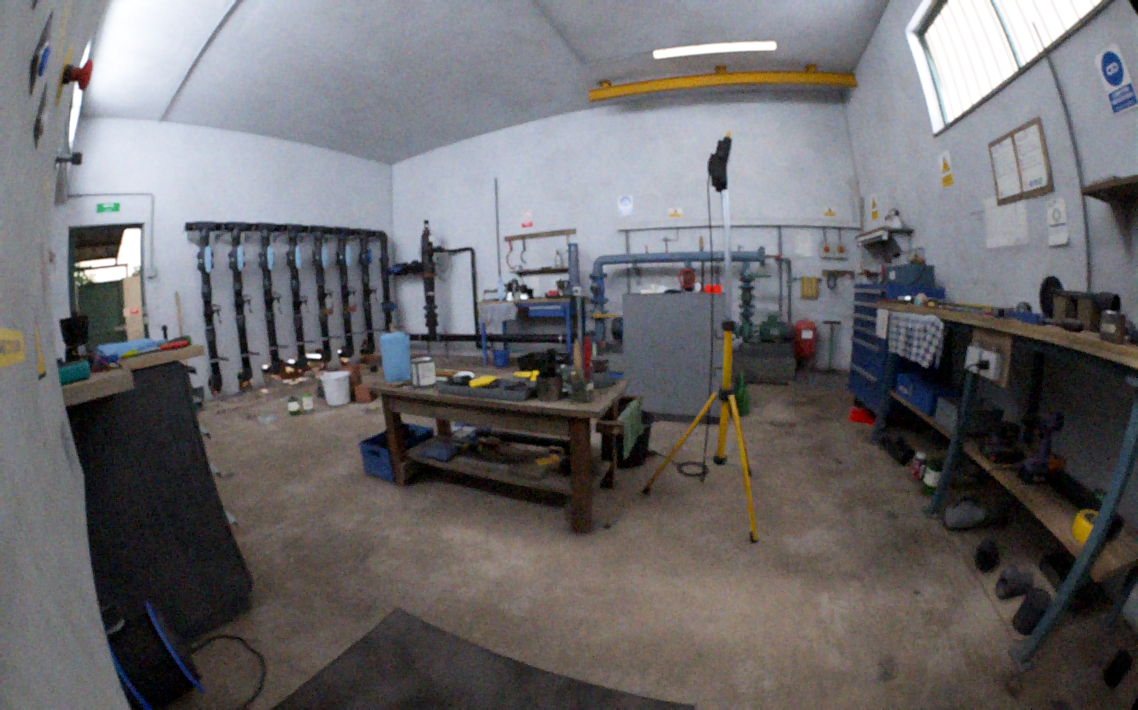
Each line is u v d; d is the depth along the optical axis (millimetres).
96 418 500
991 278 1209
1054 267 685
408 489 1766
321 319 4634
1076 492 368
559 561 1239
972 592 599
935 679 417
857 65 2376
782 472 1695
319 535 1324
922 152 1738
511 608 1015
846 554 1018
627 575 1141
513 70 3315
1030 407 788
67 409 422
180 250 2903
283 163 3972
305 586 1016
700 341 2397
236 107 2754
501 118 4512
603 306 4340
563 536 1388
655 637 864
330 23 2033
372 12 2050
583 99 4056
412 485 1809
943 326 1042
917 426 1834
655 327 2506
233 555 833
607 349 4269
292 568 1094
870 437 1892
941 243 1728
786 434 2152
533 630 925
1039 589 362
